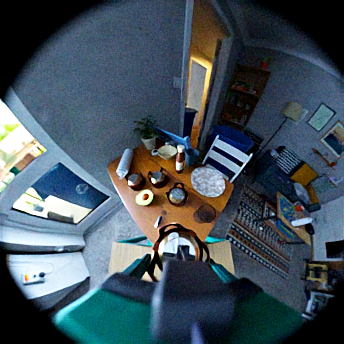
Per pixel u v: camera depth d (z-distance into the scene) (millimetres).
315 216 669
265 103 857
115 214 910
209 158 1142
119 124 411
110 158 495
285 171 986
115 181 402
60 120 156
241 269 585
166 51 244
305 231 415
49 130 134
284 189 872
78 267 365
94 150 374
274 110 818
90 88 180
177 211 336
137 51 178
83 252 533
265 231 828
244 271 564
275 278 414
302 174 752
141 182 371
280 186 911
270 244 705
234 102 1212
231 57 504
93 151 372
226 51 415
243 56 534
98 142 371
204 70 1448
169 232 162
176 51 267
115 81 235
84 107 212
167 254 95
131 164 486
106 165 496
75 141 260
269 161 1007
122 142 503
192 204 358
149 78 332
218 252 270
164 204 351
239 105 1079
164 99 513
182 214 329
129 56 179
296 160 785
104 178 532
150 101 453
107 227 792
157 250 113
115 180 406
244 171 1524
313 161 643
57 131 166
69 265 299
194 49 817
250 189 1280
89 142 327
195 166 503
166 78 394
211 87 918
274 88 603
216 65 641
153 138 514
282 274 412
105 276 454
